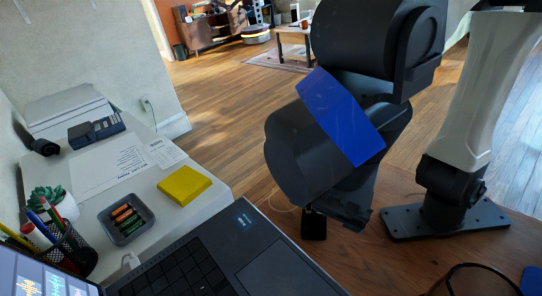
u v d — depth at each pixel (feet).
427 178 1.341
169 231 1.768
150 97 7.261
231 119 8.460
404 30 0.502
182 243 1.206
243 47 15.714
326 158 0.596
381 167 2.032
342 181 0.876
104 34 6.098
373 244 1.531
